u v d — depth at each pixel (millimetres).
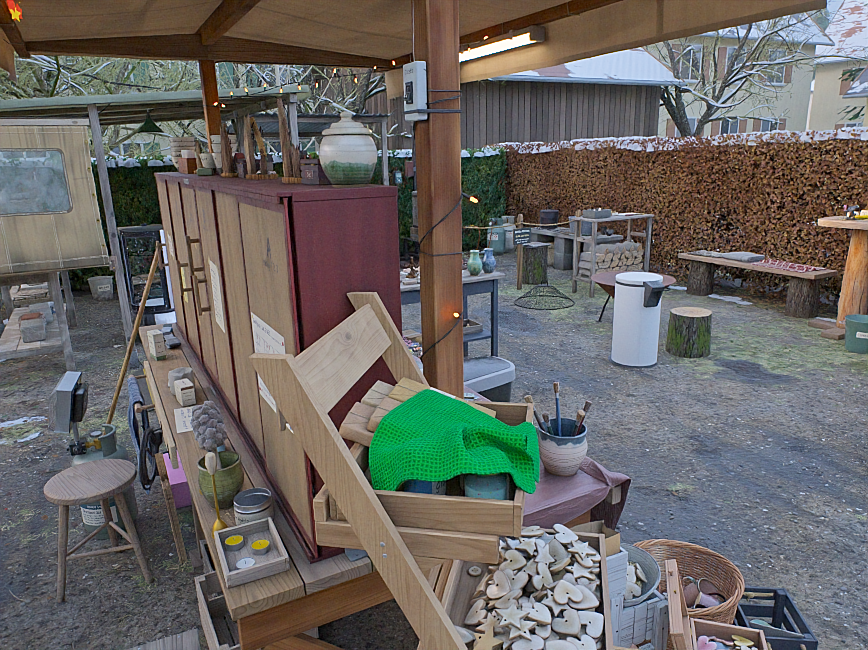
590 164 8959
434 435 1028
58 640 2249
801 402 4154
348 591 1388
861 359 4946
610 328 5970
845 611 2293
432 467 893
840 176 6074
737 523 2843
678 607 1466
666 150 7820
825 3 1516
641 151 8169
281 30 2885
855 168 5944
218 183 1589
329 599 1369
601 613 1083
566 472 1629
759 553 2631
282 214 1141
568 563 1168
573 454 1599
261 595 1228
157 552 2739
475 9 2283
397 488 908
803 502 2996
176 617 2348
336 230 1179
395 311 1277
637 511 2957
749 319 6158
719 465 3363
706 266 7079
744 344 5390
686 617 1657
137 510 2943
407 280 4545
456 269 1253
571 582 1087
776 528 2799
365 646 2187
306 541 1369
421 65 1127
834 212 6245
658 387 4475
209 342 2337
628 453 3520
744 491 3104
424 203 1221
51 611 2395
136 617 2353
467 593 1141
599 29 2155
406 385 1181
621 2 2050
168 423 2097
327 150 1181
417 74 1127
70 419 2636
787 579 2469
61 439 3878
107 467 2526
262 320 1431
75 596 2475
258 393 1599
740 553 2634
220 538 1389
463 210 10507
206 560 2437
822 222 5451
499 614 989
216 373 2288
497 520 865
